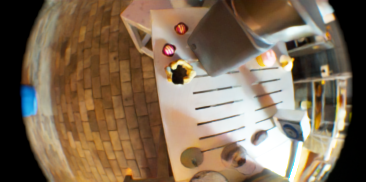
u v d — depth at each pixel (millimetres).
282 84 425
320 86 864
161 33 357
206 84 373
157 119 1178
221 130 377
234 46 206
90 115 1064
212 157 370
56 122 957
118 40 1138
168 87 356
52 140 910
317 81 893
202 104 370
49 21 899
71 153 977
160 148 702
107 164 1067
